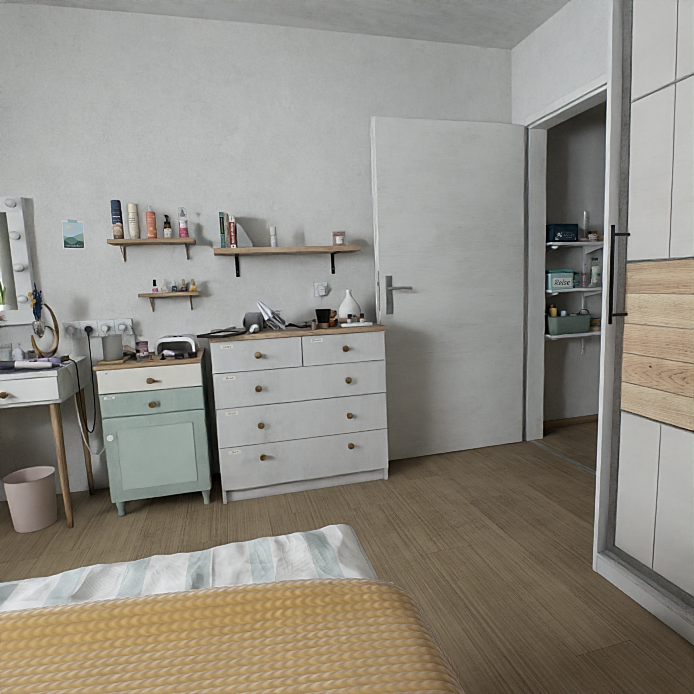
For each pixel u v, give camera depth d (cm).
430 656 62.2
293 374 234.6
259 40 253.3
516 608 151.6
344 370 241.3
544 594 157.7
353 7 240.6
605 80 221.5
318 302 278.8
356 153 274.3
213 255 260.3
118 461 218.4
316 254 275.2
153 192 248.6
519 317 294.1
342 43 264.8
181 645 64.4
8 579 177.1
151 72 241.6
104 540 203.8
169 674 59.5
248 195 261.4
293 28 257.1
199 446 227.3
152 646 64.3
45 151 233.4
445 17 253.0
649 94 138.4
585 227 319.8
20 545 201.6
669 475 141.5
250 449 233.3
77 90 233.8
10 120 227.9
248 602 70.3
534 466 266.1
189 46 244.7
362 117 272.7
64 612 68.2
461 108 287.8
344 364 240.9
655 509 147.3
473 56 285.9
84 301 246.1
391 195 263.4
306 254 273.7
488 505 222.5
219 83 250.7
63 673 60.0
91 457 256.0
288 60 258.4
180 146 249.4
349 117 270.8
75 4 226.5
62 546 199.8
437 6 242.4
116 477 219.0
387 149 259.7
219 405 226.8
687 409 134.3
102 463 257.8
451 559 180.4
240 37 250.6
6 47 223.8
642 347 147.9
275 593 71.7
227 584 80.6
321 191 271.6
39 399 201.3
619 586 158.4
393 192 263.5
